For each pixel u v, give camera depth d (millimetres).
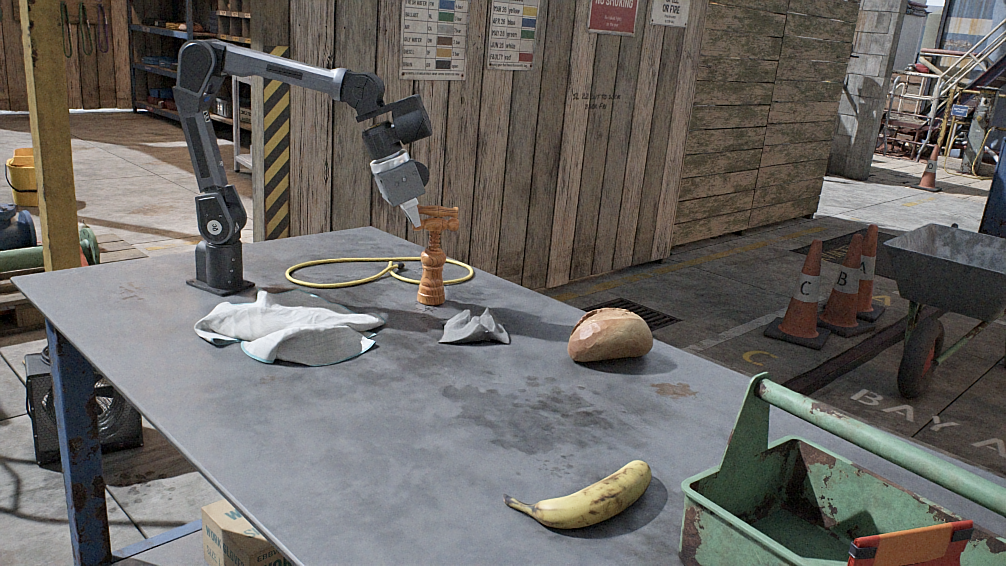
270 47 2742
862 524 844
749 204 5787
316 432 993
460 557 787
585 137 4099
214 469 895
